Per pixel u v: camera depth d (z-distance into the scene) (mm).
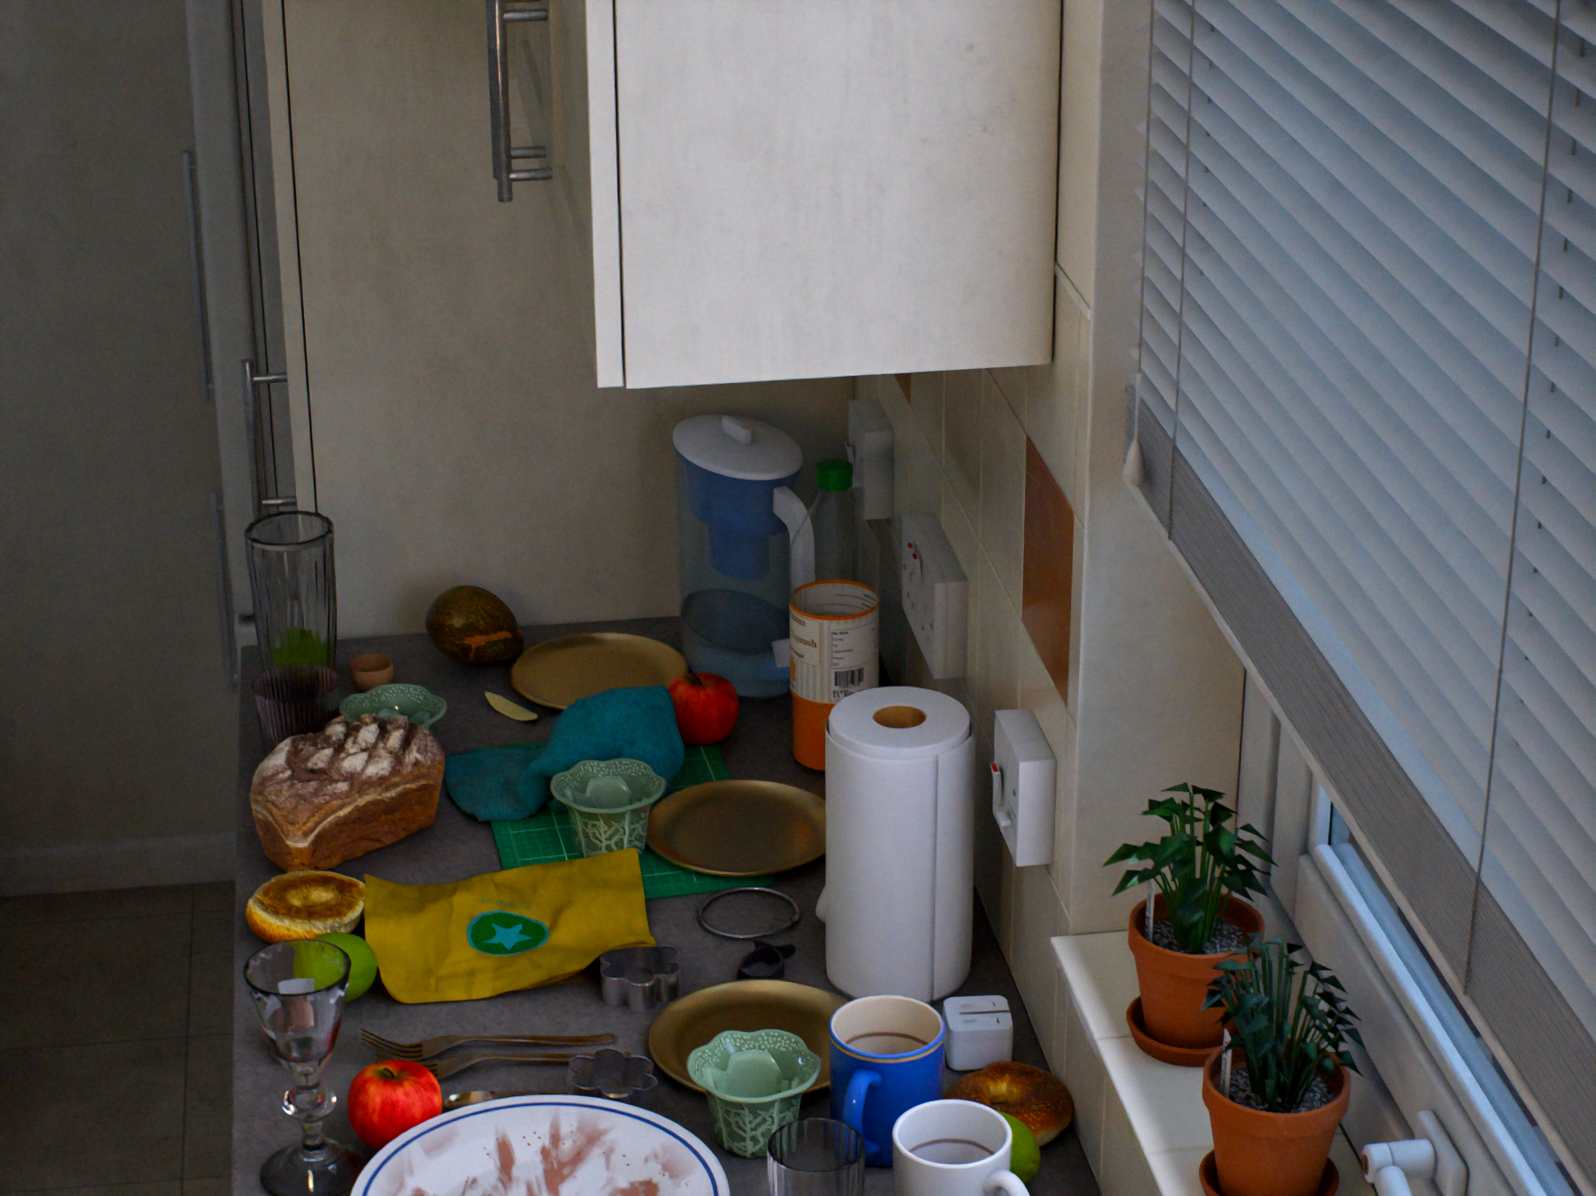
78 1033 4087
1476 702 1465
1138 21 1984
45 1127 3885
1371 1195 1954
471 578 3075
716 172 2087
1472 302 1412
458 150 2897
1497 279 1375
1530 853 1384
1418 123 1505
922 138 2099
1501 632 1432
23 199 4029
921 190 2114
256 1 3348
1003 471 2382
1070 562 2175
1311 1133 1886
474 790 2738
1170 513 1968
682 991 2455
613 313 2118
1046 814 2278
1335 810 2094
